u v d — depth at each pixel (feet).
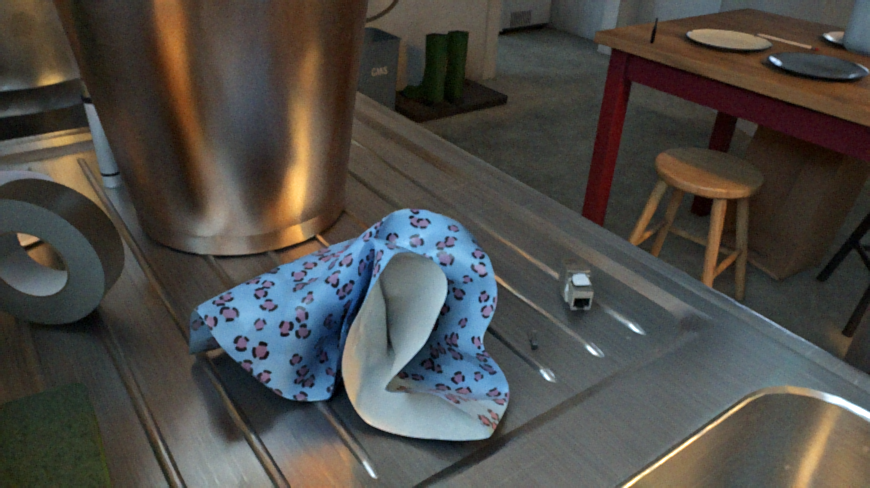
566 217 1.979
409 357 1.238
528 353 1.455
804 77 5.088
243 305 1.260
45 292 1.438
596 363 1.448
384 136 2.530
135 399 1.285
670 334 1.548
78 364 1.375
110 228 1.429
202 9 1.347
